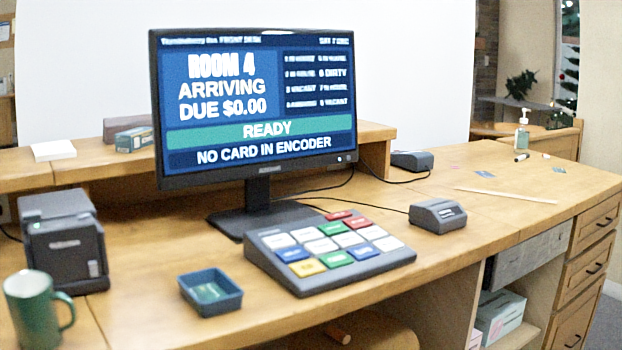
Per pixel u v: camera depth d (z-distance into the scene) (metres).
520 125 3.566
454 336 1.166
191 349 0.677
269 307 0.781
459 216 1.102
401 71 1.952
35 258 0.713
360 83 1.844
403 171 1.593
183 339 0.682
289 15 1.606
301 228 0.981
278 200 1.251
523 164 1.722
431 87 2.075
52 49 1.203
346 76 1.183
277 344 1.627
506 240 1.080
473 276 1.100
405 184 1.453
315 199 1.309
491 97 5.530
